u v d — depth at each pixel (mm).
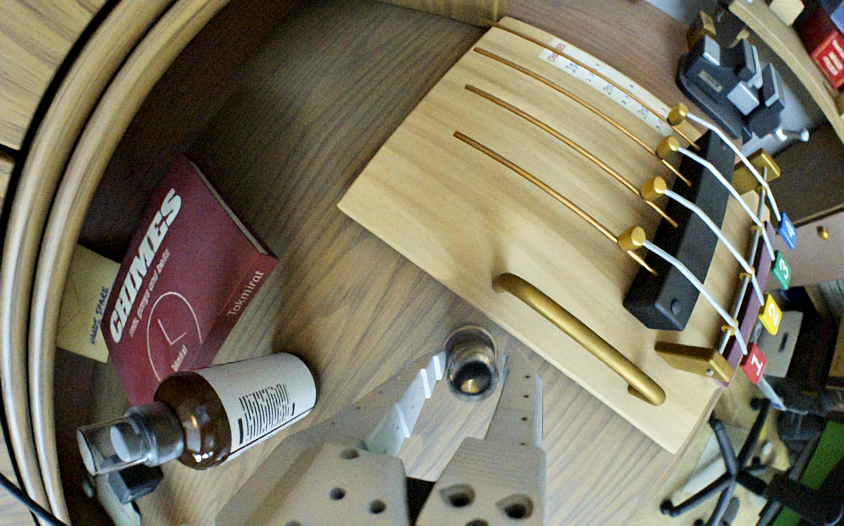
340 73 230
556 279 158
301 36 252
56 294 52
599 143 162
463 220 172
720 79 140
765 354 531
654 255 135
